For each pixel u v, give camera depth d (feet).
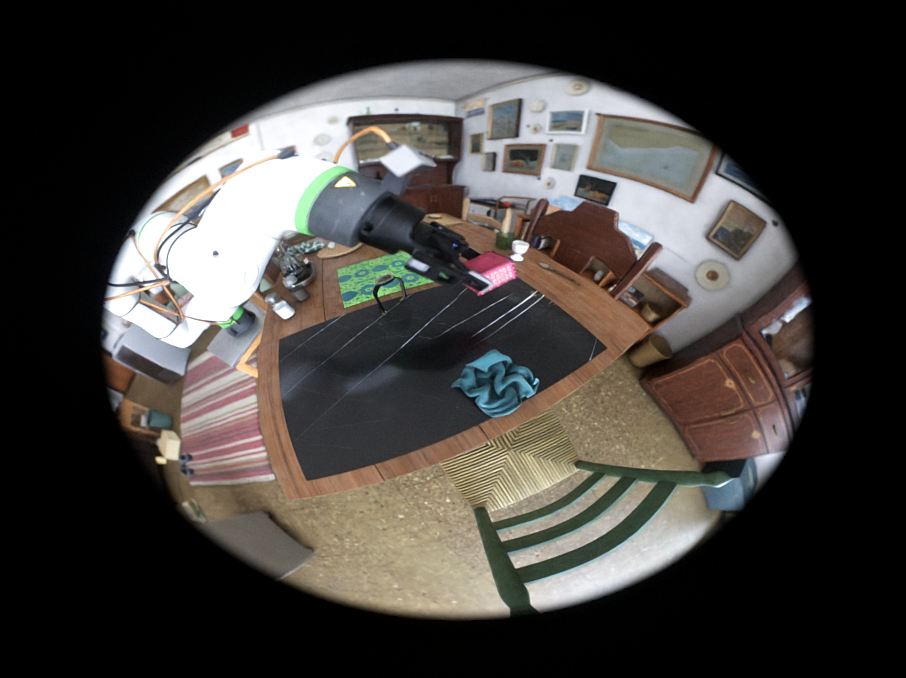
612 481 1.994
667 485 0.401
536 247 4.742
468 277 0.666
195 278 0.245
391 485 2.120
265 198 0.265
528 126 2.040
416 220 0.513
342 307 1.208
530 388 0.801
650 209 1.963
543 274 1.539
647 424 2.643
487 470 1.328
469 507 1.924
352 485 0.541
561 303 1.290
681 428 2.182
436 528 1.636
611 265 1.451
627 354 3.795
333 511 1.623
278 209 0.319
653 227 2.187
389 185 0.401
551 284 1.443
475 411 0.797
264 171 0.191
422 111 2.313
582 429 2.740
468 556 1.218
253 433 2.254
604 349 1.028
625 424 2.713
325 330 1.067
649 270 2.660
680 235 1.796
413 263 0.542
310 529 1.222
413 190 5.125
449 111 2.511
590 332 1.114
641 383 3.266
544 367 0.946
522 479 1.261
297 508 1.482
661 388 2.634
